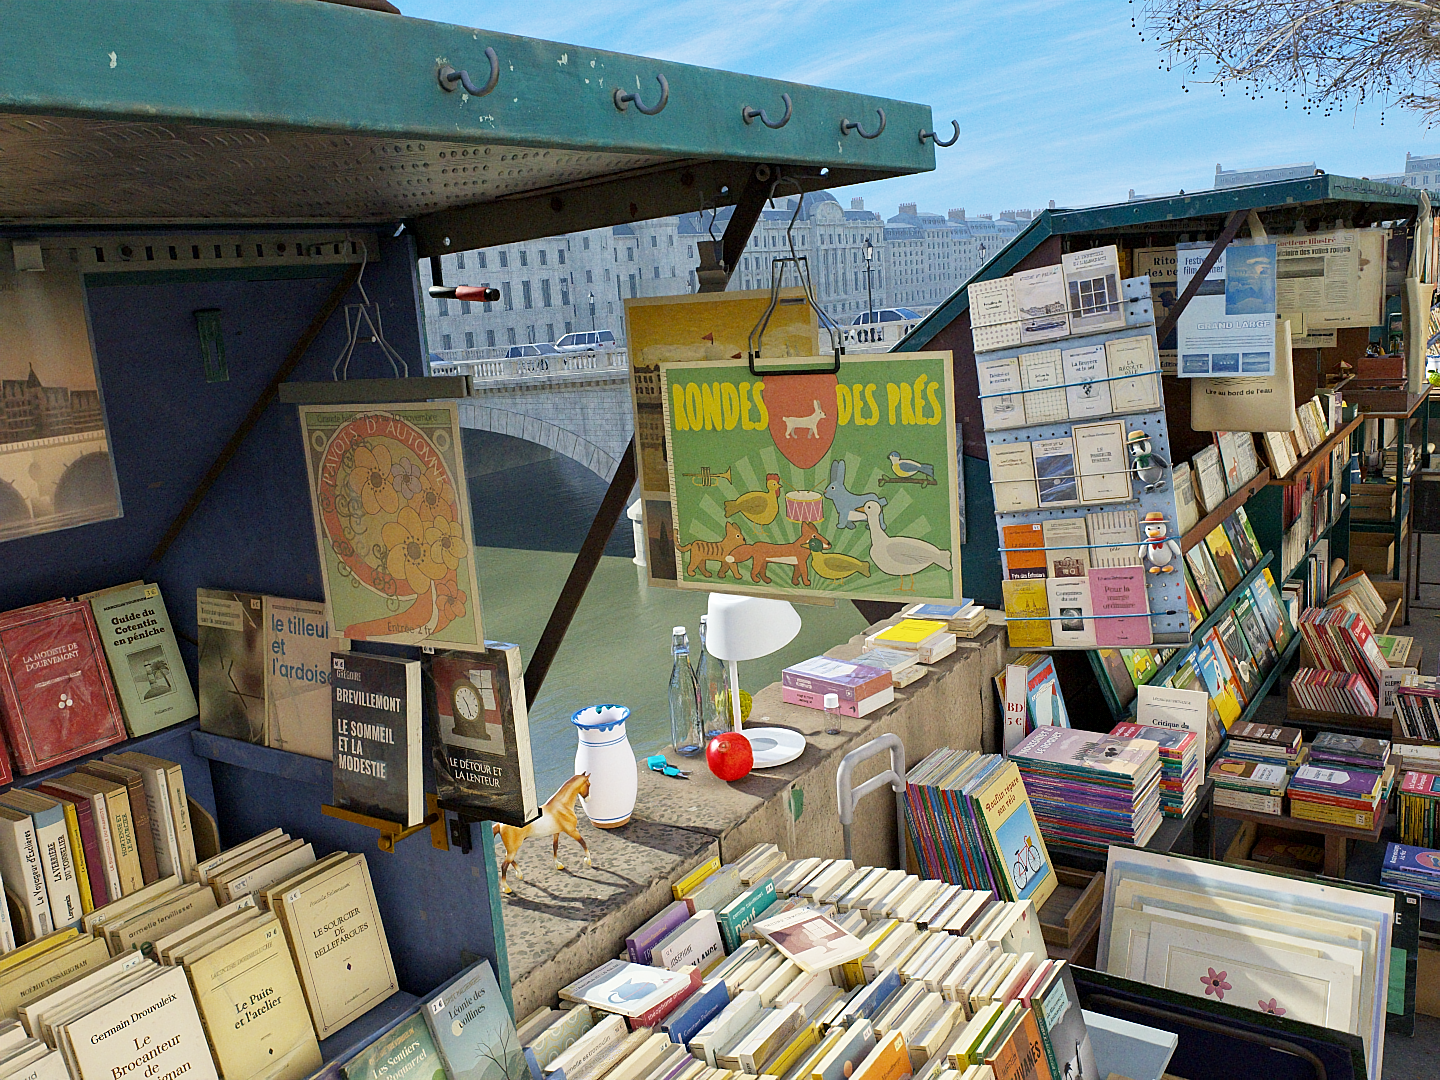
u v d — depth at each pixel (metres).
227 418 1.598
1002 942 1.911
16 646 1.613
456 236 1.409
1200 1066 2.281
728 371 1.152
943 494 1.069
